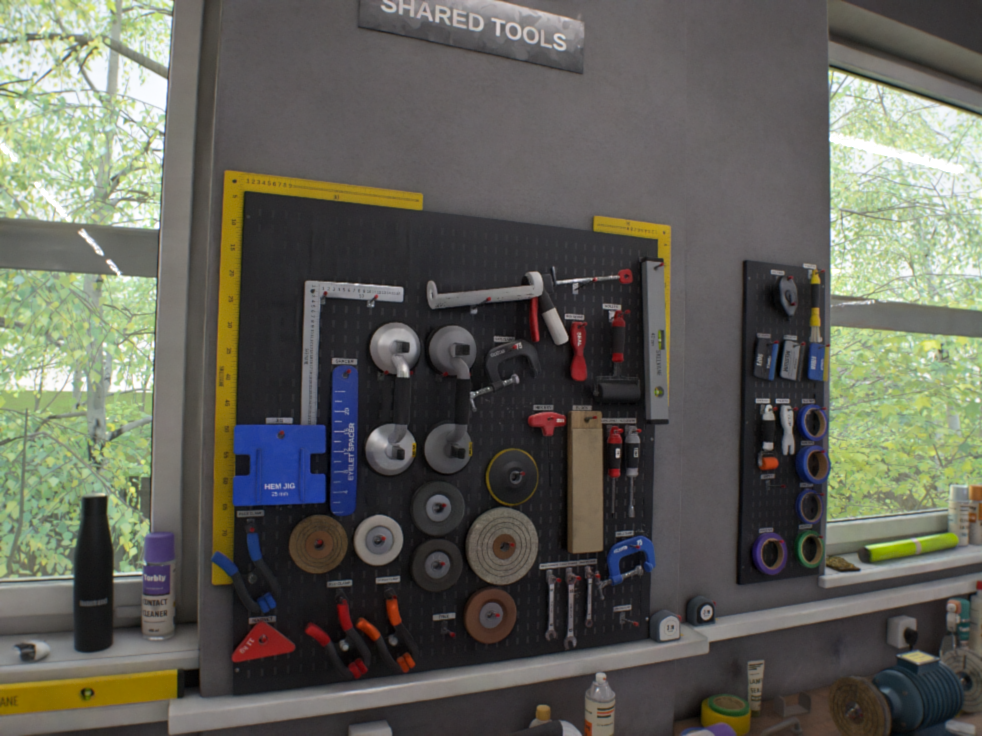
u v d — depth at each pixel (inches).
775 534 73.30
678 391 67.32
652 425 65.37
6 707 45.77
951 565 85.17
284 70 53.36
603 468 63.27
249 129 52.35
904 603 80.16
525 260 60.46
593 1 64.18
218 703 49.82
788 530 75.00
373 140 56.05
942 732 60.24
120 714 48.52
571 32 63.03
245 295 51.58
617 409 63.90
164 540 54.49
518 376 60.10
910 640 79.93
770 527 74.00
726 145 73.01
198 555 58.60
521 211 61.06
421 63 57.66
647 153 66.26
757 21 75.06
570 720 62.47
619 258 64.15
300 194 53.42
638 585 64.63
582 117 63.55
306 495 51.24
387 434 54.56
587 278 61.31
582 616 62.31
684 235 67.81
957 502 92.03
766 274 74.08
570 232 62.20
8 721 45.72
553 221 62.27
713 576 71.76
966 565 88.20
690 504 70.66
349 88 55.32
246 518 51.43
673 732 67.37
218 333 51.07
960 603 82.45
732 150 73.32
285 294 52.70
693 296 71.05
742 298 73.55
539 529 60.73
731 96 73.40
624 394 61.80
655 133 66.65
